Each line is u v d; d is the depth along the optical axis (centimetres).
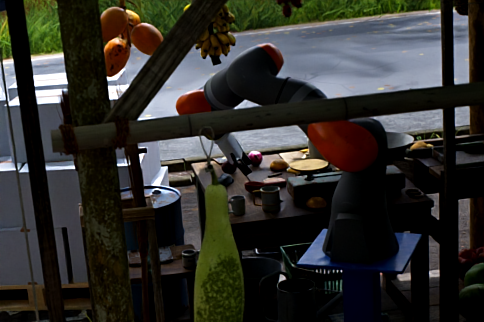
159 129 187.1
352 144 303.3
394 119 758.4
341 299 395.3
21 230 504.0
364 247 310.3
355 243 311.4
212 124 186.7
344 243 313.2
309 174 375.7
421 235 329.8
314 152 413.1
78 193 491.1
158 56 186.9
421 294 372.9
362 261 312.1
